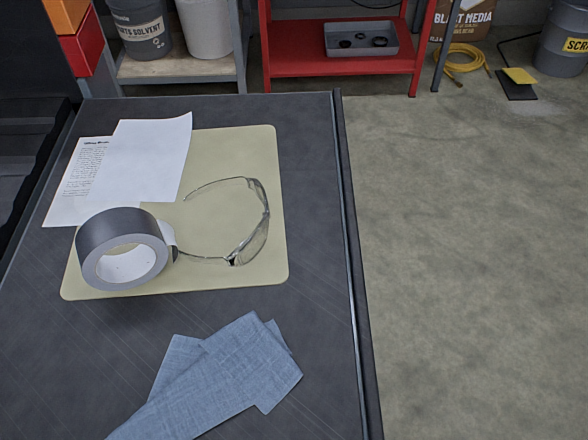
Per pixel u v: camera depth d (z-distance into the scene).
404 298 1.629
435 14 2.523
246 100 0.907
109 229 0.570
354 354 0.574
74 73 0.917
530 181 1.950
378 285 1.666
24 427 0.536
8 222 0.749
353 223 0.703
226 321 0.609
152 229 0.599
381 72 2.232
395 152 2.095
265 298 0.628
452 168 2.017
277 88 2.439
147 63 2.352
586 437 1.326
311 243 0.683
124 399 0.551
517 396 1.404
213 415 0.527
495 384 1.430
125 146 0.831
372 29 2.453
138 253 0.657
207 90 2.454
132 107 0.909
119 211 0.591
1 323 0.622
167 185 0.767
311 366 0.567
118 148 0.829
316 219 0.711
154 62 2.355
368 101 2.336
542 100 2.283
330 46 2.372
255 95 0.916
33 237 0.713
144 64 2.347
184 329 0.605
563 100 2.276
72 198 0.759
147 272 0.635
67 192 0.769
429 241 1.778
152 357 0.583
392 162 2.056
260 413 0.534
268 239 0.688
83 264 0.570
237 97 0.914
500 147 2.086
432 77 2.441
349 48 2.267
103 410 0.544
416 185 1.963
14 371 0.579
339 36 2.429
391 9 2.669
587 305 1.583
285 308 0.618
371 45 2.361
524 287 1.636
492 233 1.789
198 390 0.539
